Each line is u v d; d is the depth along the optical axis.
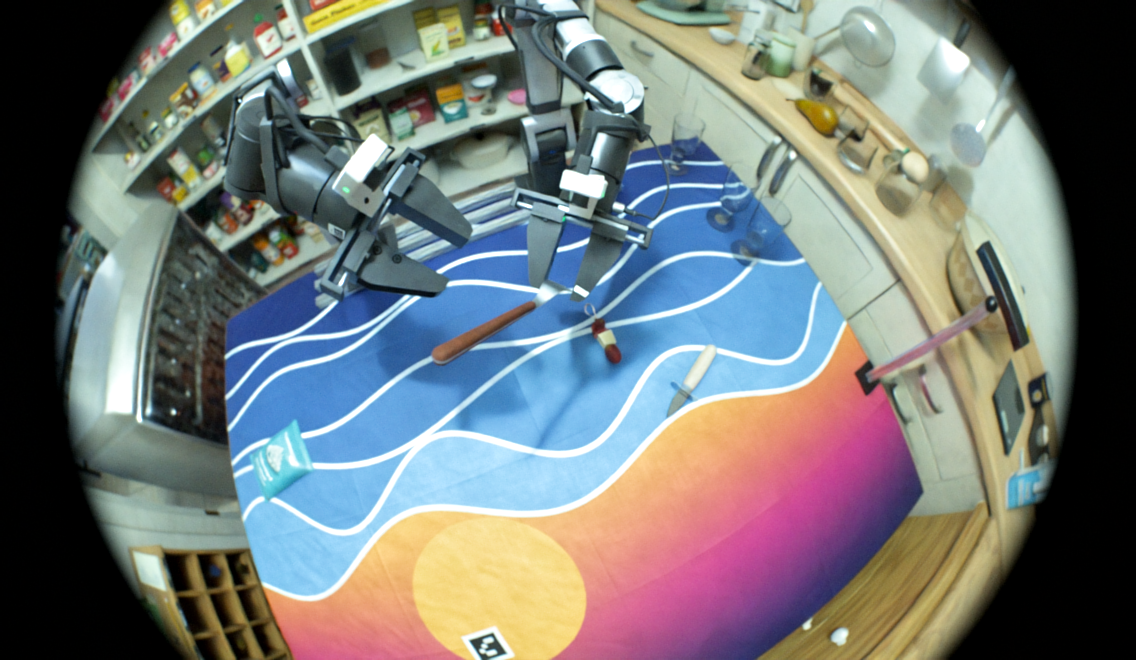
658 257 0.691
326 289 0.233
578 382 0.585
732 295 0.655
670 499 0.501
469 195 1.669
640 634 0.401
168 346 0.529
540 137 0.596
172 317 0.574
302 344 0.610
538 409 0.566
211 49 0.565
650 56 0.953
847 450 0.513
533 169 0.678
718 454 0.529
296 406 0.554
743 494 0.497
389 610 0.406
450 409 0.564
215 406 0.673
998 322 0.302
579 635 0.404
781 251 0.705
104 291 0.389
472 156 1.567
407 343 0.614
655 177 0.791
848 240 0.623
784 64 0.694
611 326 0.628
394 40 1.038
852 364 0.588
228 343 0.607
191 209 1.020
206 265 0.786
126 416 0.317
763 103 0.662
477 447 0.538
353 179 0.191
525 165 1.667
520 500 0.503
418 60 1.045
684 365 0.596
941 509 0.426
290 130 0.196
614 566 0.456
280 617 0.357
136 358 0.389
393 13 0.930
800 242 0.774
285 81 0.301
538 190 0.717
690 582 0.438
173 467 0.540
